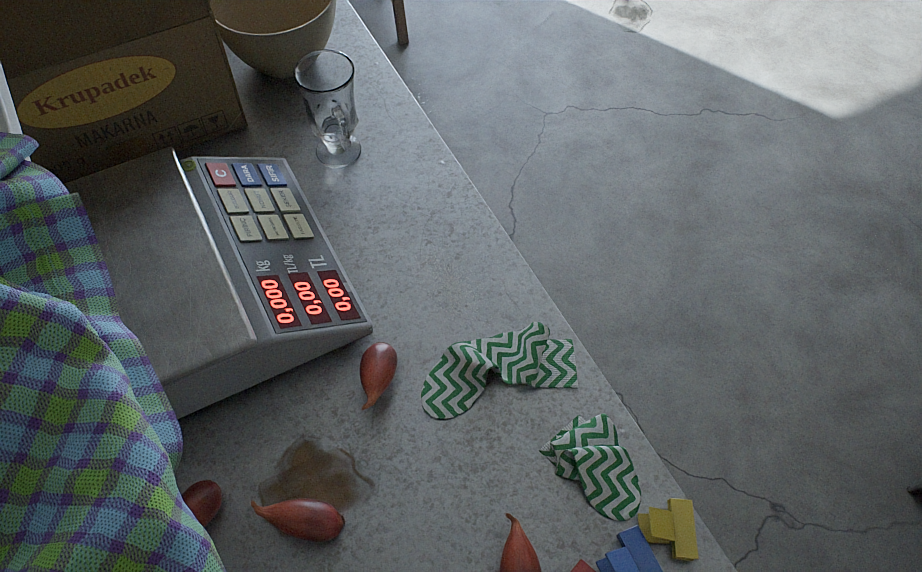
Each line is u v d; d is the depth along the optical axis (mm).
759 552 1611
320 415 860
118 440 272
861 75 2348
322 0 1127
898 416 1770
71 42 863
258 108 1105
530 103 2286
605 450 820
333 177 1039
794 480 1691
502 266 964
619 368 1833
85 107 938
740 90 2314
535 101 2290
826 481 1690
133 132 1000
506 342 905
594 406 866
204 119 1037
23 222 326
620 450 825
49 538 254
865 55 2394
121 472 265
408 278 955
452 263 966
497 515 802
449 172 1043
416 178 1038
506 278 955
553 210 2078
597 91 2312
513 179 2134
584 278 1965
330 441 844
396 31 2404
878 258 1998
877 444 1735
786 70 2359
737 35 2441
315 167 1048
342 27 1195
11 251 325
